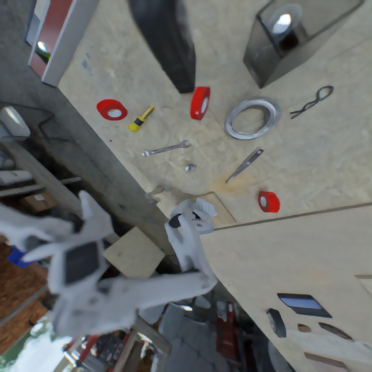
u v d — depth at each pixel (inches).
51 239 3.86
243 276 16.98
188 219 8.84
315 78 7.39
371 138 7.75
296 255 12.78
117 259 67.41
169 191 15.00
